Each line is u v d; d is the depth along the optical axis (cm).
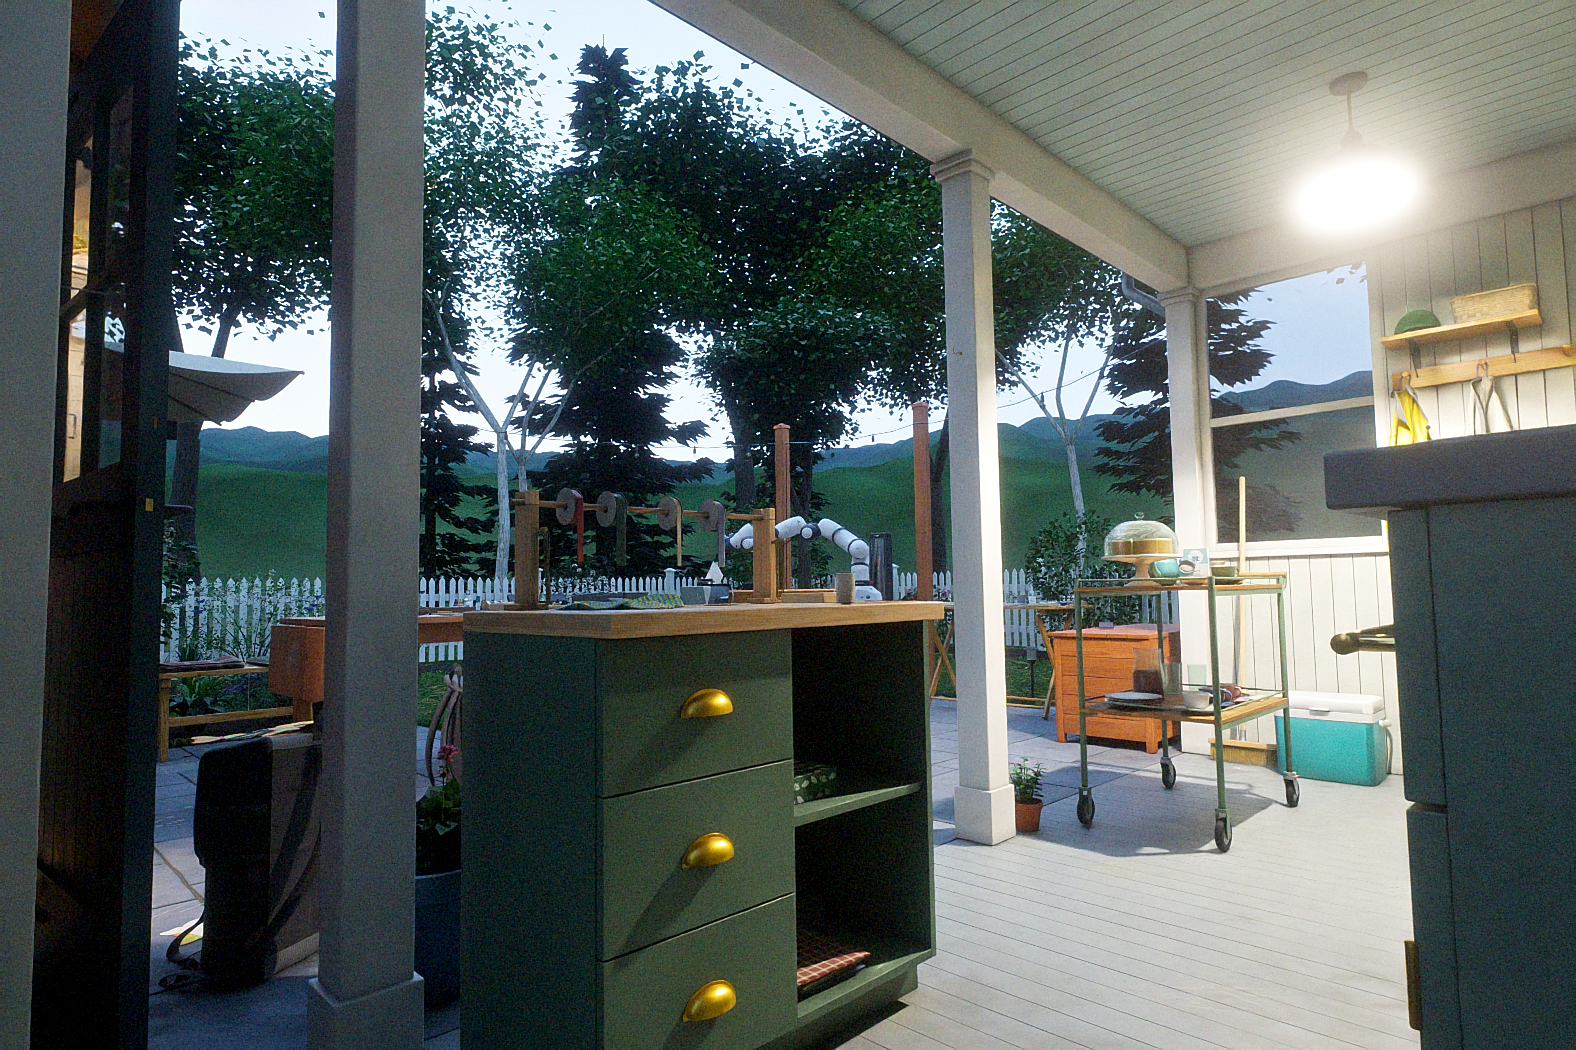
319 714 201.5
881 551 657.2
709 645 135.6
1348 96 287.1
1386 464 45.5
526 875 134.5
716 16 220.1
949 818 308.6
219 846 189.2
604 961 119.7
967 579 285.9
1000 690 285.2
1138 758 409.3
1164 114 306.2
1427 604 44.5
